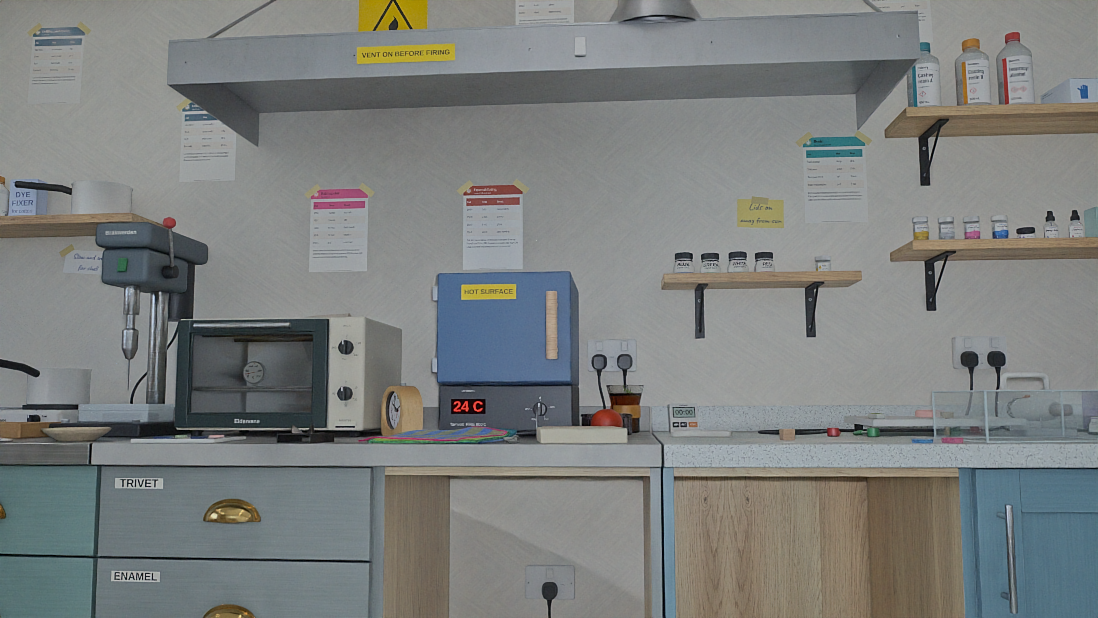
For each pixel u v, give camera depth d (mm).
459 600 2127
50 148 2337
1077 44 2133
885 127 2153
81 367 2268
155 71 2333
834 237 2137
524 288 1787
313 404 1809
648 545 1670
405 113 2261
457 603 2127
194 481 1578
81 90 2346
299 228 2255
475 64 1778
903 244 2122
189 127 2307
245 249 2262
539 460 1499
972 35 2157
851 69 2004
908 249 1980
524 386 1798
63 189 2221
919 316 2102
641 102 2211
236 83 2081
